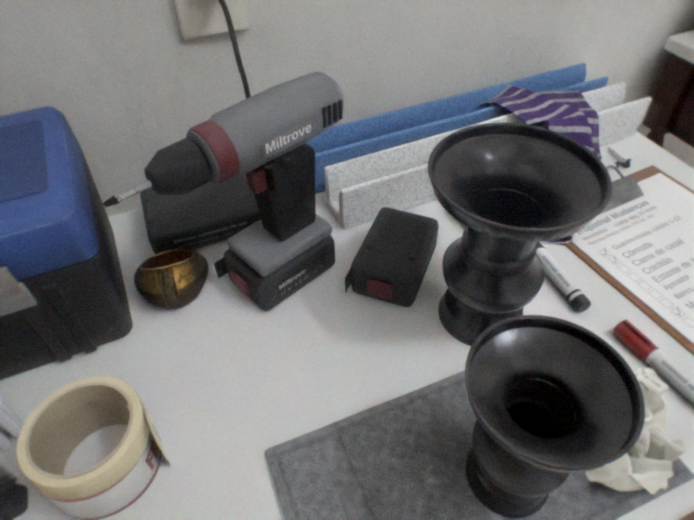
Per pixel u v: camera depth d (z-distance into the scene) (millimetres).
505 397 369
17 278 454
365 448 470
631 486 425
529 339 384
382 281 565
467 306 513
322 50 703
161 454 472
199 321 578
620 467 438
